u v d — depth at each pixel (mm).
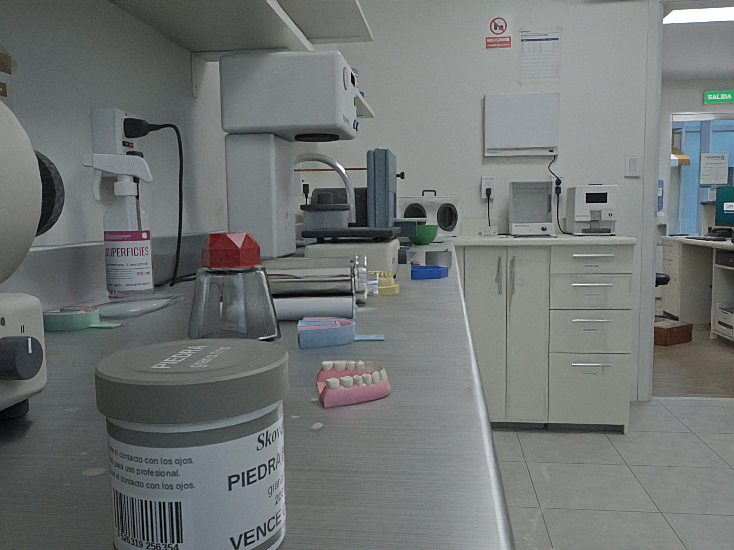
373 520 264
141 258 949
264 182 1321
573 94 3224
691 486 2306
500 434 2869
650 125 3185
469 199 3339
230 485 219
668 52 5893
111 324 731
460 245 2795
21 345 369
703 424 2962
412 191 3369
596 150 3239
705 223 5824
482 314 2848
